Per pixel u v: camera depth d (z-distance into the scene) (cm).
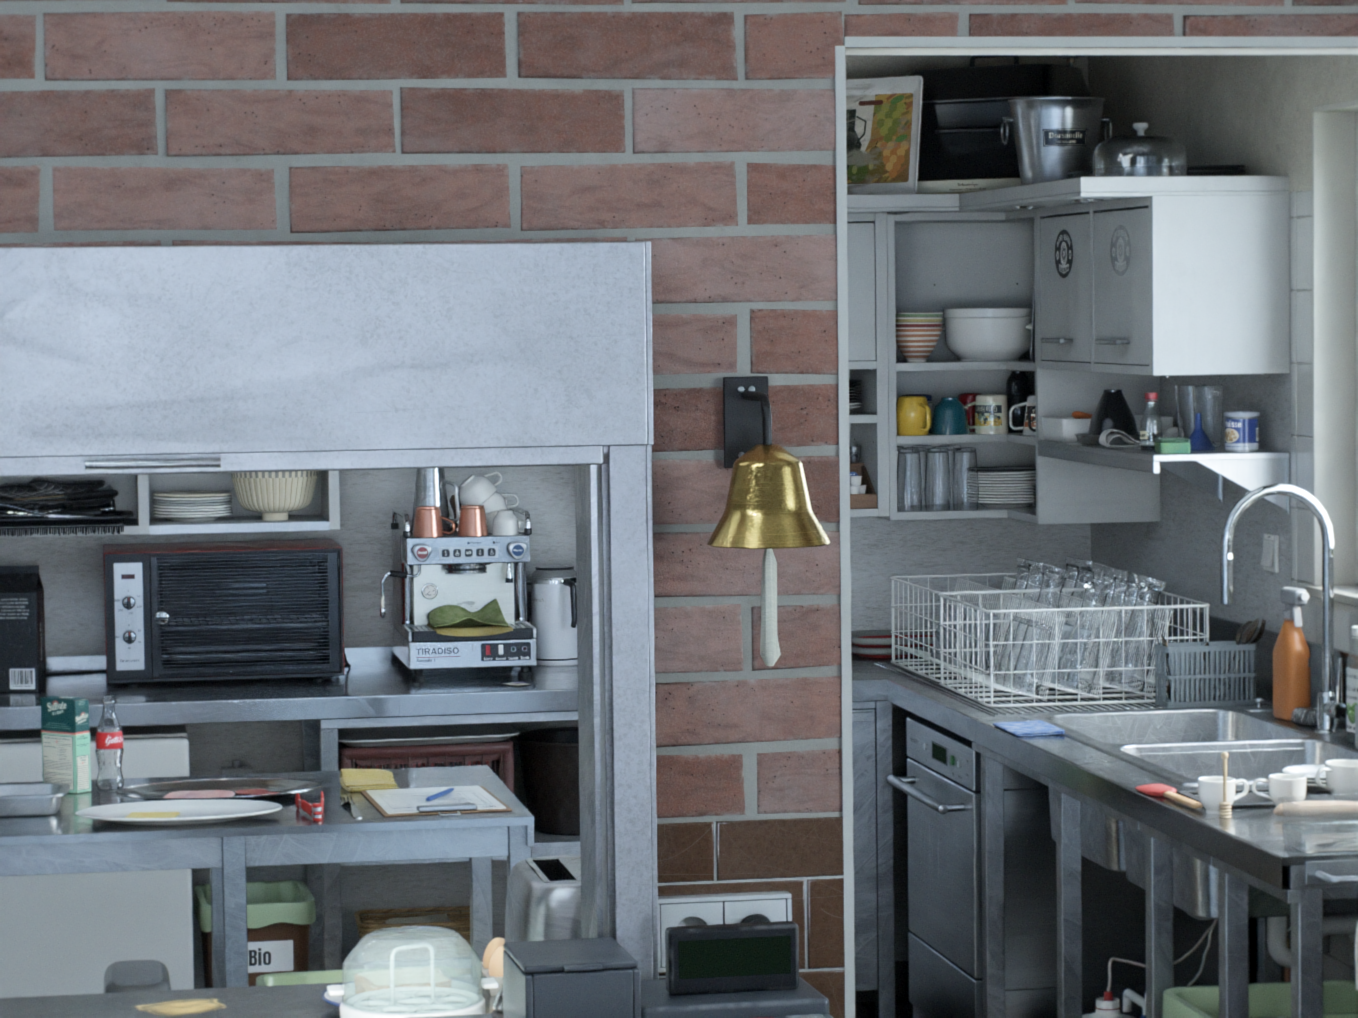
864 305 830.3
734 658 378.0
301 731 842.9
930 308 863.0
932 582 867.9
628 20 372.0
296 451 361.1
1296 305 722.9
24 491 811.8
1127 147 836.1
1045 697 735.6
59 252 355.7
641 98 372.8
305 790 624.9
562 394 365.5
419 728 814.8
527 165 371.4
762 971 359.6
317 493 839.5
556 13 370.7
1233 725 723.5
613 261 365.6
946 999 756.8
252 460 361.7
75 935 771.3
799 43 375.4
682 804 377.9
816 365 377.8
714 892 379.0
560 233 372.4
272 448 360.6
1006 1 379.1
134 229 364.6
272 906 782.0
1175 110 799.0
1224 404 769.5
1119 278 744.6
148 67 363.7
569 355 365.3
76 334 356.5
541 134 371.1
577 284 365.1
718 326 375.8
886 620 866.4
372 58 367.7
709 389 376.0
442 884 851.0
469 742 790.3
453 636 799.4
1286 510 730.2
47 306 355.8
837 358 378.1
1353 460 714.6
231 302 359.0
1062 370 811.1
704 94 373.9
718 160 374.9
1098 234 759.2
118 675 796.0
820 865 380.9
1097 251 760.2
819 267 377.2
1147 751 668.9
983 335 839.7
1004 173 818.2
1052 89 813.3
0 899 768.0
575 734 820.9
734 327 376.1
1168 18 382.5
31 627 788.3
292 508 815.7
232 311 359.1
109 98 363.3
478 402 364.0
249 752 841.0
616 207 373.1
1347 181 711.0
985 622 779.9
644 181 373.4
